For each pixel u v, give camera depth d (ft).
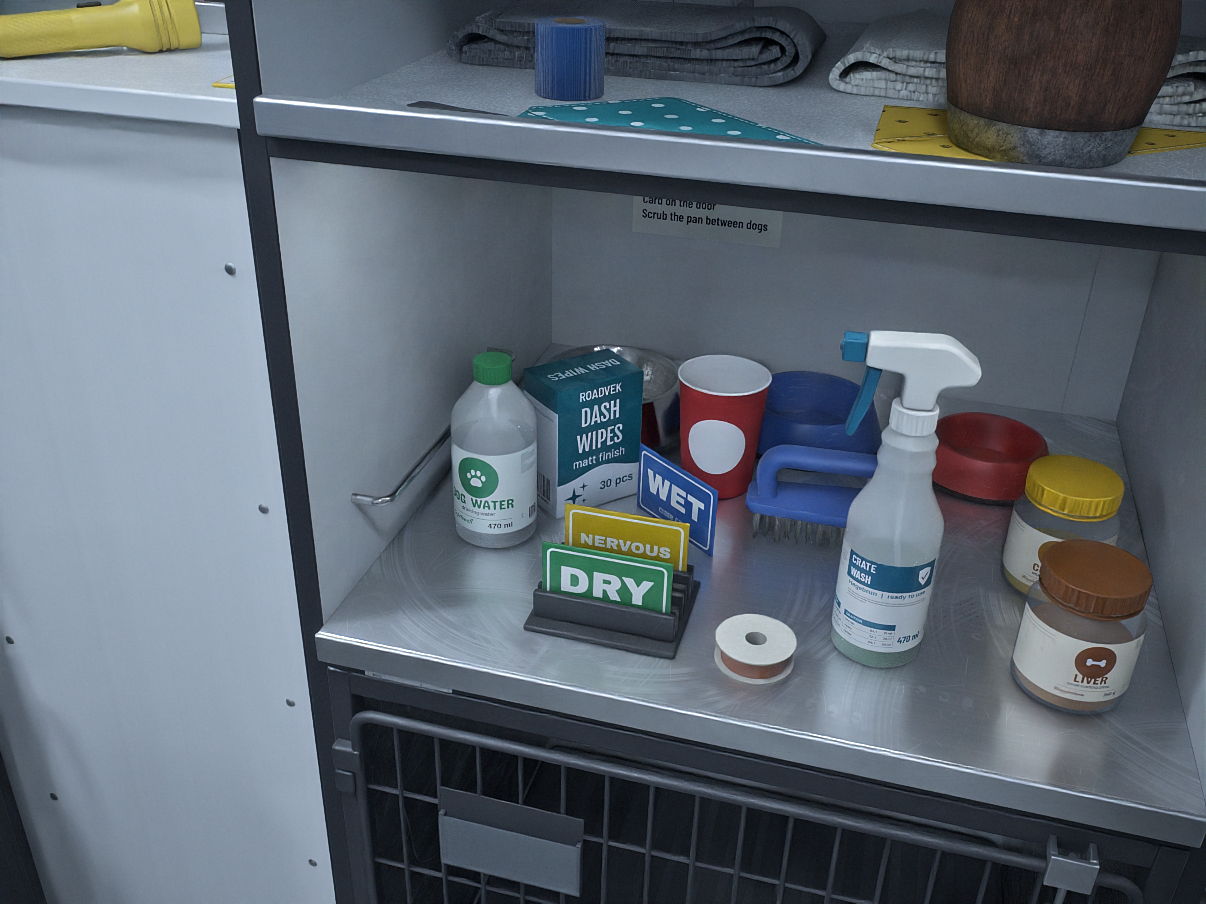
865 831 2.789
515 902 4.853
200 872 4.024
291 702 3.482
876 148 2.364
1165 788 2.596
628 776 2.921
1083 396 4.188
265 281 2.581
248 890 3.997
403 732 3.720
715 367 3.684
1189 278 3.455
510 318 4.133
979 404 4.279
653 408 3.839
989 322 4.155
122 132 2.724
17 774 4.049
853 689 2.863
